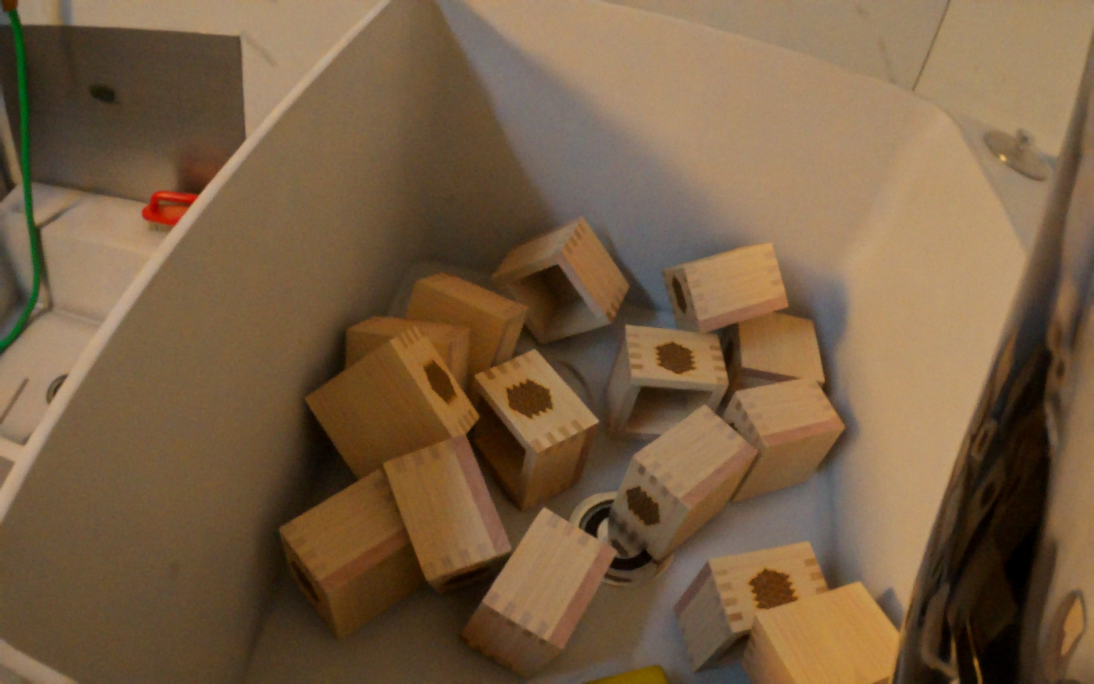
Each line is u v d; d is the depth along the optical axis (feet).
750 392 2.044
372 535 1.563
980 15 2.435
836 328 2.447
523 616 1.482
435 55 2.090
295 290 1.566
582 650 1.735
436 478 1.602
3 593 0.659
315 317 1.726
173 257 1.022
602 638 1.766
